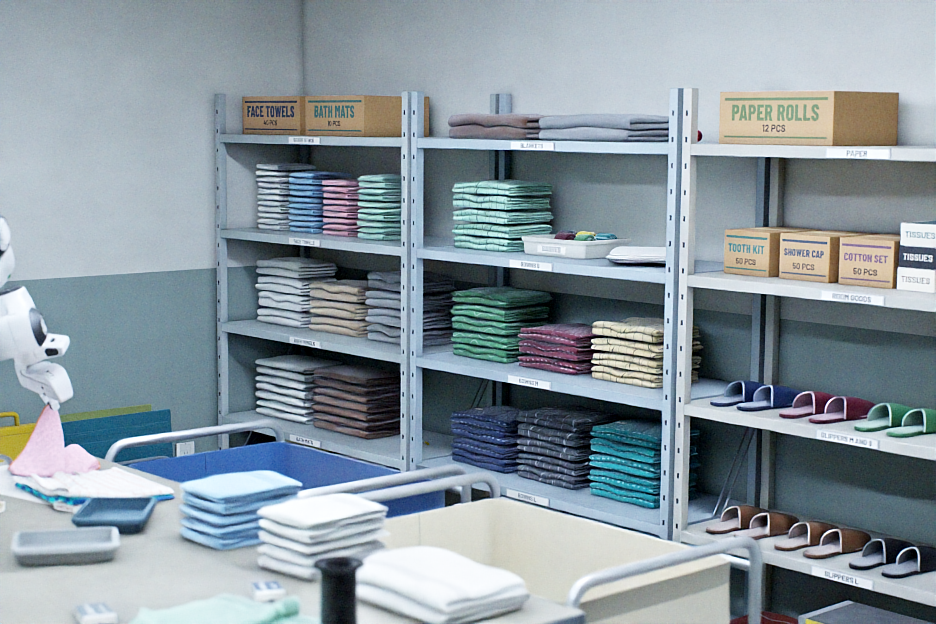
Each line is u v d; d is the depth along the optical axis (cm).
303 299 642.3
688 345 475.8
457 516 374.8
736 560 332.7
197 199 650.6
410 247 567.6
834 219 486.6
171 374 650.1
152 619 269.0
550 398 582.9
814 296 439.7
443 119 615.1
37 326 371.4
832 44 482.7
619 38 545.6
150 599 289.3
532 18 575.7
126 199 629.2
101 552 312.0
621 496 517.8
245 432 676.7
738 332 516.9
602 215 557.3
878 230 475.5
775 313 502.0
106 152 621.6
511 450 560.4
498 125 543.3
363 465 420.5
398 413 623.9
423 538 368.1
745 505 489.7
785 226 500.2
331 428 629.0
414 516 366.0
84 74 612.4
